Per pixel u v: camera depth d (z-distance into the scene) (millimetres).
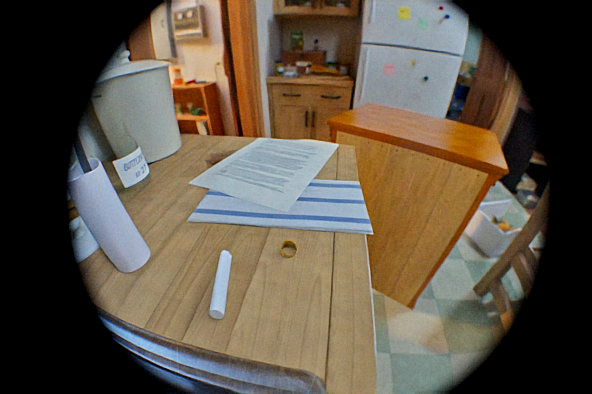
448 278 1226
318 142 549
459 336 942
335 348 177
